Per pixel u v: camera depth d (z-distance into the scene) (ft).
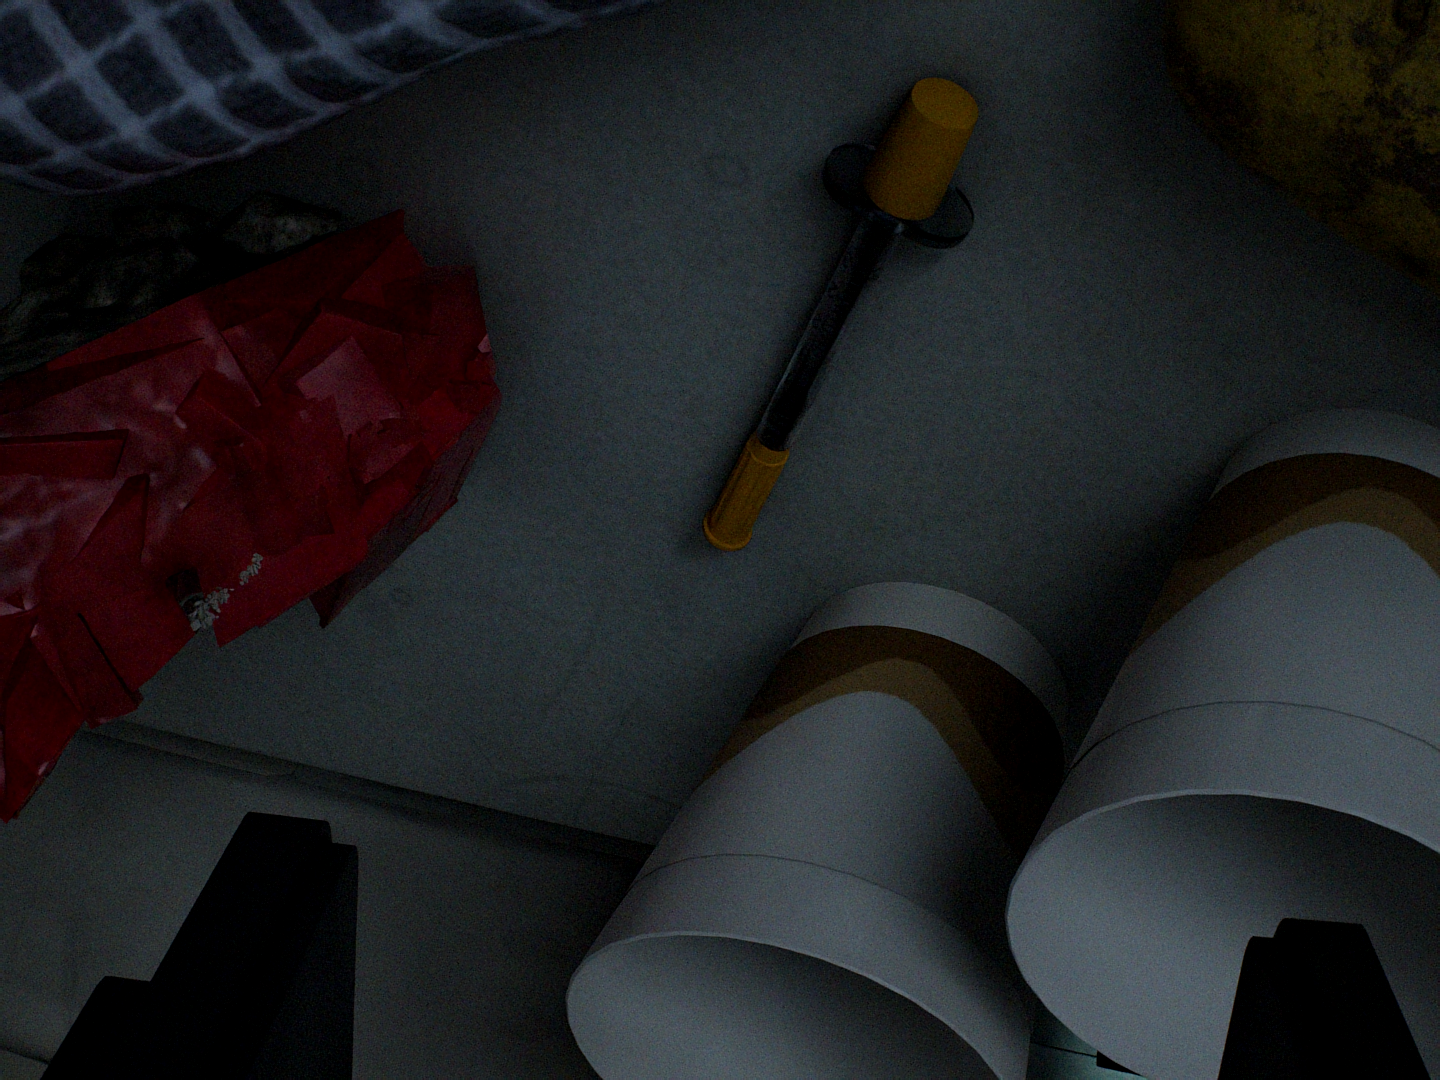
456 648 1.476
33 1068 1.626
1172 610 1.036
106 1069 0.382
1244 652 0.968
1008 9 1.000
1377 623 0.969
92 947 1.675
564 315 1.230
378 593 1.461
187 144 0.914
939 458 1.214
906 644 1.247
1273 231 1.036
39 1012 1.645
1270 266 1.051
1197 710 0.952
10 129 0.910
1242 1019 0.483
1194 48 0.883
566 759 1.523
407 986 1.629
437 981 1.630
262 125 0.902
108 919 1.691
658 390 1.247
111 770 1.790
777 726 1.222
